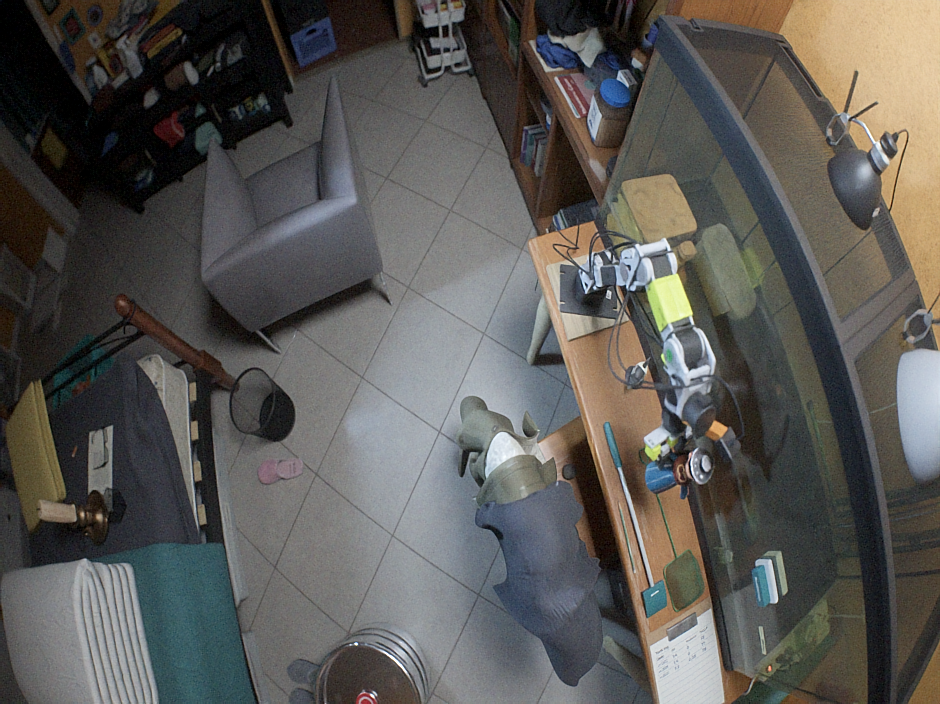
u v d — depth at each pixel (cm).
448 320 194.8
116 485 107.8
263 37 191.9
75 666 56.8
